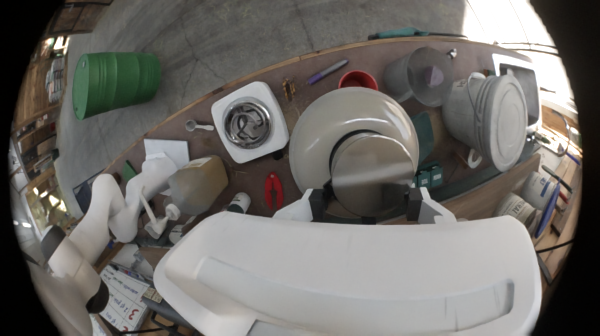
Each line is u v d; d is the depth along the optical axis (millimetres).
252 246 83
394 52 442
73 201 3237
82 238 190
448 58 394
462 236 51
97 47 1093
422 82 465
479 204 246
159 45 1211
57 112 1472
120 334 149
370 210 109
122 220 382
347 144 105
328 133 142
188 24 1131
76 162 2164
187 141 631
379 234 71
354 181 106
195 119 597
